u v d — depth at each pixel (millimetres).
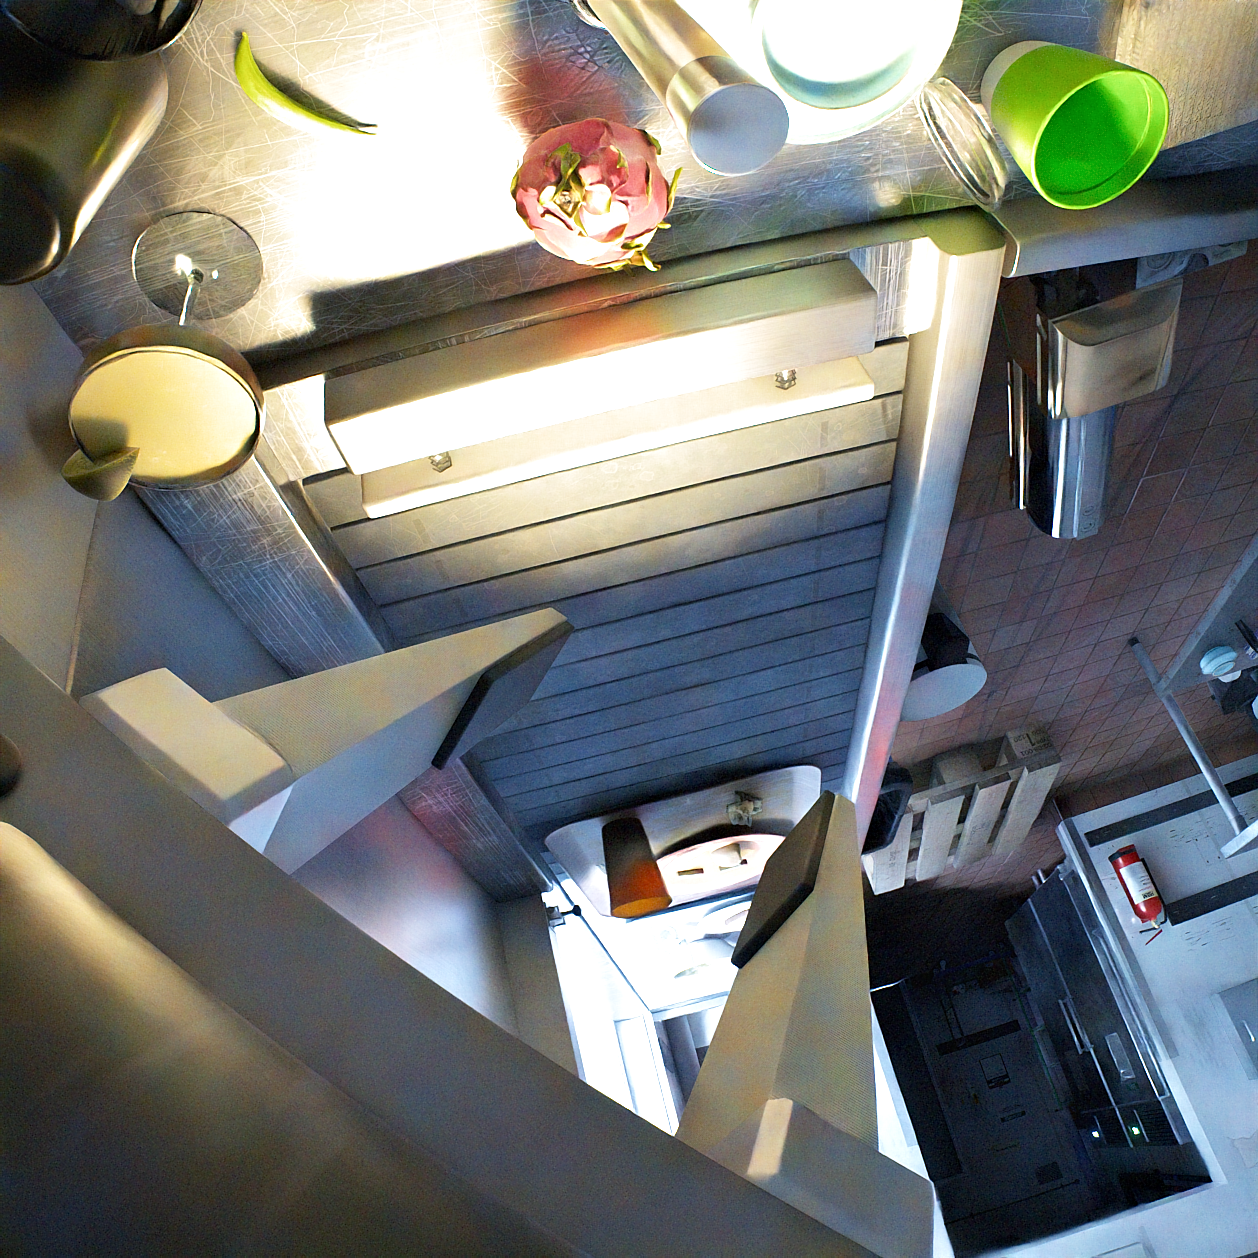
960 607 2690
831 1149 70
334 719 96
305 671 709
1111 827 4456
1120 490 2348
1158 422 2129
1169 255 990
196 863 58
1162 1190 6120
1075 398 1340
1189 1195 3437
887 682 936
